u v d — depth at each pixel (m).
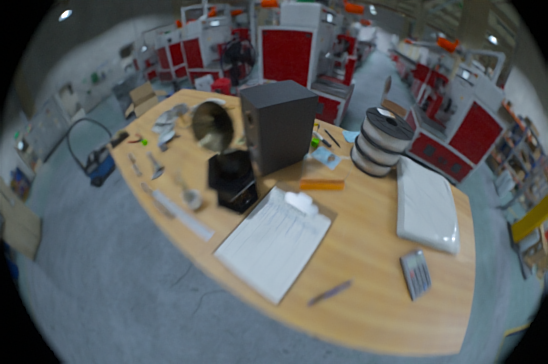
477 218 1.152
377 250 0.405
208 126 0.388
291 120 0.433
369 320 0.281
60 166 1.539
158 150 0.644
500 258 0.667
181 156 0.618
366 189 0.541
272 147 0.474
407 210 0.445
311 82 1.599
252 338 0.705
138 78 2.107
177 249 1.045
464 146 1.096
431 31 8.475
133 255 0.936
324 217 0.472
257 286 0.347
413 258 0.359
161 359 0.443
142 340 0.497
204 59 2.224
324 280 0.362
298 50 1.374
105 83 3.877
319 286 0.352
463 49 1.085
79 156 1.727
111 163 1.421
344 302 0.321
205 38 1.964
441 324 0.206
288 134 0.468
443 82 1.310
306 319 0.299
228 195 0.391
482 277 0.658
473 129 0.909
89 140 2.064
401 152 0.471
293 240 0.427
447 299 0.256
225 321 0.765
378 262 0.382
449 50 1.356
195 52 2.155
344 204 0.503
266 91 0.417
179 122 0.786
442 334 0.178
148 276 0.862
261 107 0.357
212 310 0.802
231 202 0.477
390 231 0.440
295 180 0.557
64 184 1.248
